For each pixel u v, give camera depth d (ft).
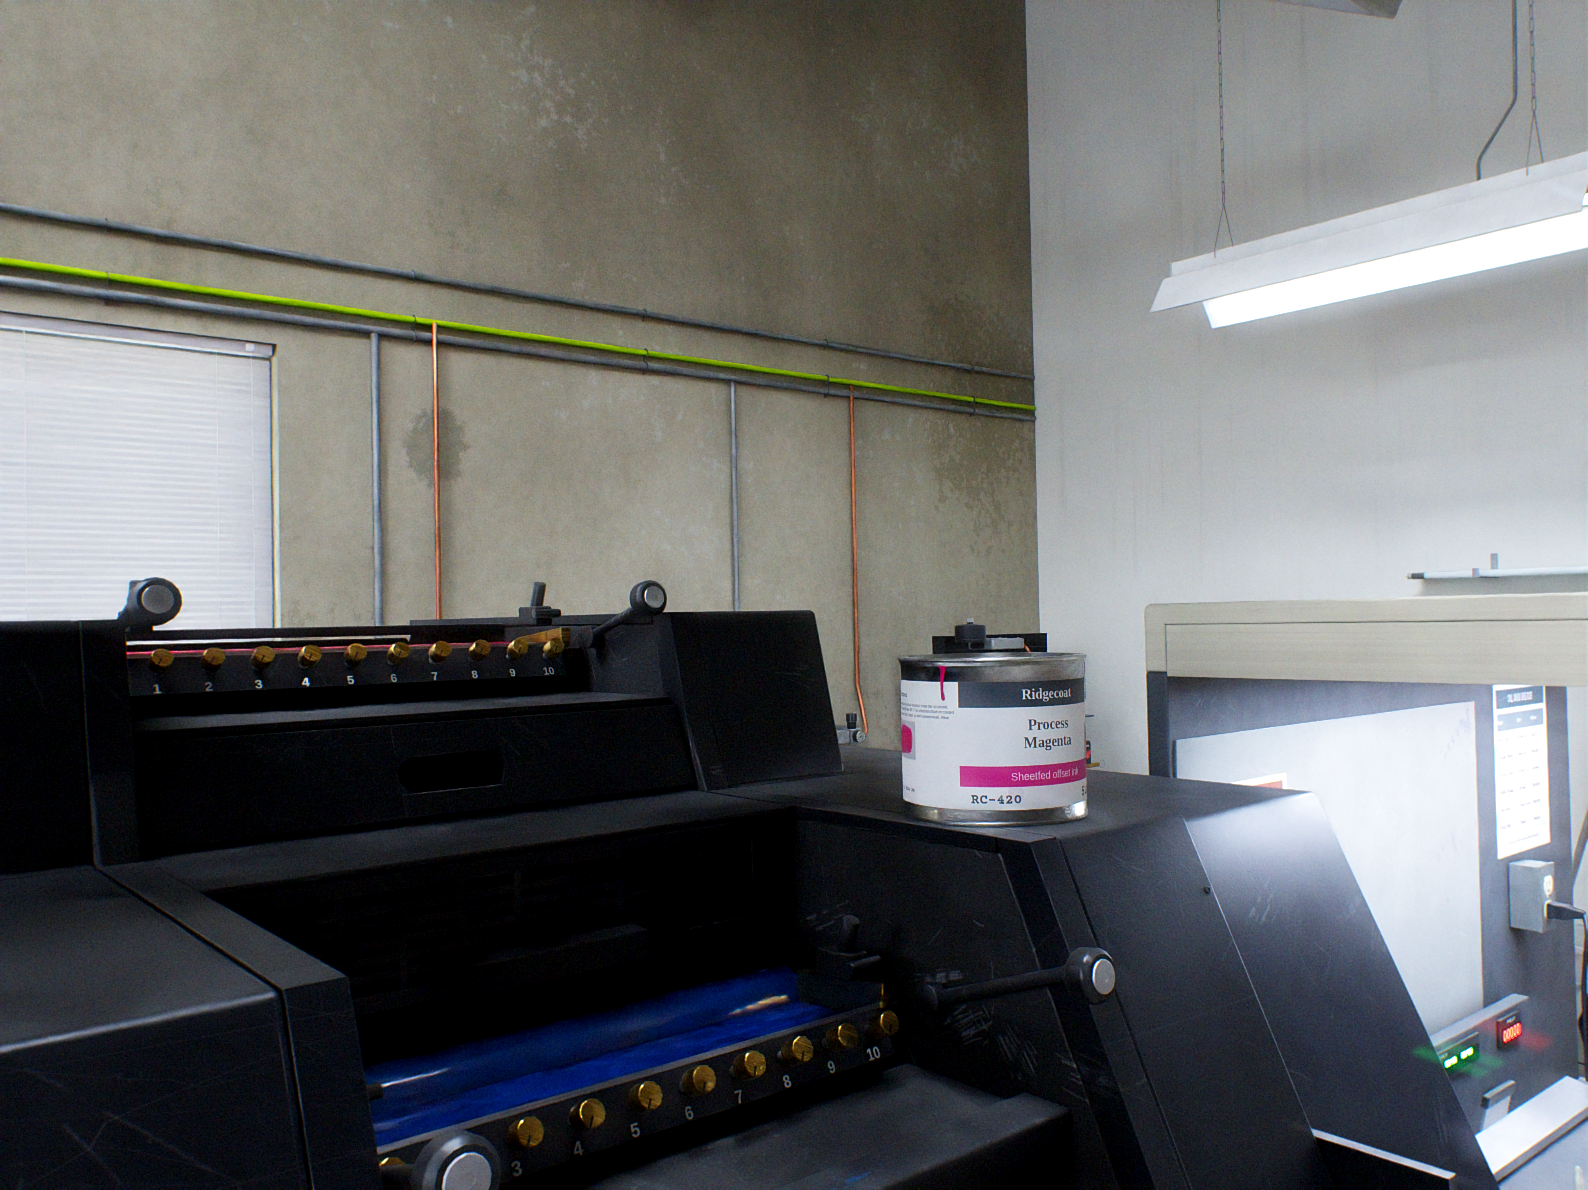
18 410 11.328
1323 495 16.546
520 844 3.202
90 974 2.050
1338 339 16.383
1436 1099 3.768
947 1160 2.713
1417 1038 3.859
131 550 11.888
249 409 12.617
